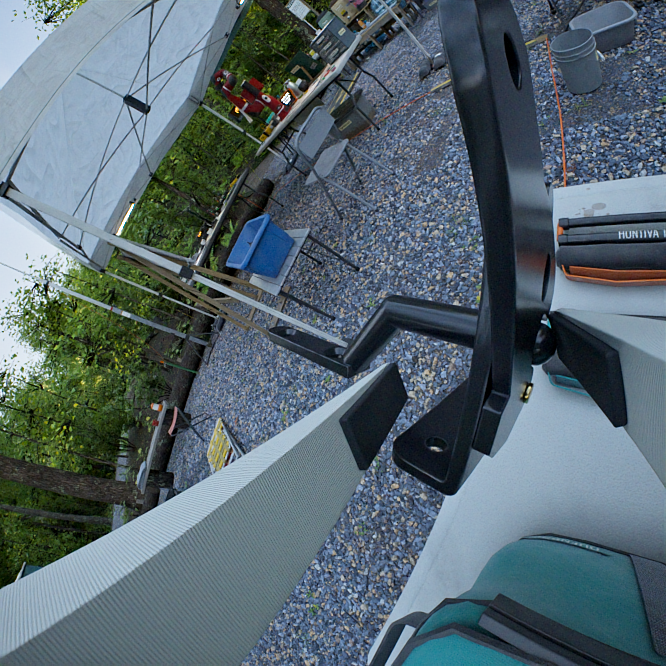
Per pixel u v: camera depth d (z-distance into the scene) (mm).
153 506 4055
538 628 68
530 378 50
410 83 2328
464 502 285
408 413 1210
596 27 782
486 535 249
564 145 946
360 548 1120
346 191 1871
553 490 218
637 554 135
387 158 2113
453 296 1241
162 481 3570
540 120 1077
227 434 2424
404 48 2865
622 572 100
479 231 1230
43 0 2924
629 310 210
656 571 92
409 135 1983
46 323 4212
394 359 1388
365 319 1666
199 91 3222
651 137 625
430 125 1811
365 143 2550
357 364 91
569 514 197
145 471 3438
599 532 169
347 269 1990
